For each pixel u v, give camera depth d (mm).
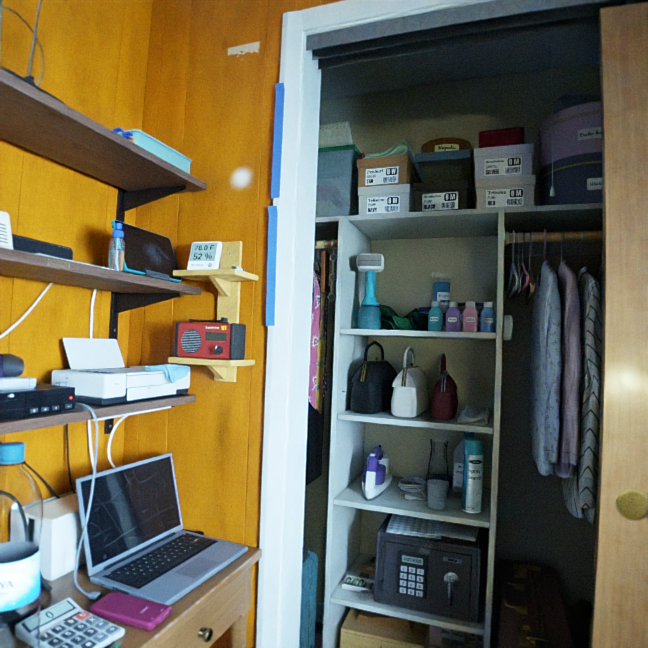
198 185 1199
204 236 1245
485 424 1511
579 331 1250
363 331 1622
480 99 1905
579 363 1233
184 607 853
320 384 1762
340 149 1754
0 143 947
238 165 1220
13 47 960
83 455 1173
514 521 1780
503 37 1095
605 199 933
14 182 981
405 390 1626
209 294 1230
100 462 1226
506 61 1785
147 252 1109
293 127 1160
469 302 1563
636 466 889
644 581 872
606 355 919
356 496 1666
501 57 1761
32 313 1033
